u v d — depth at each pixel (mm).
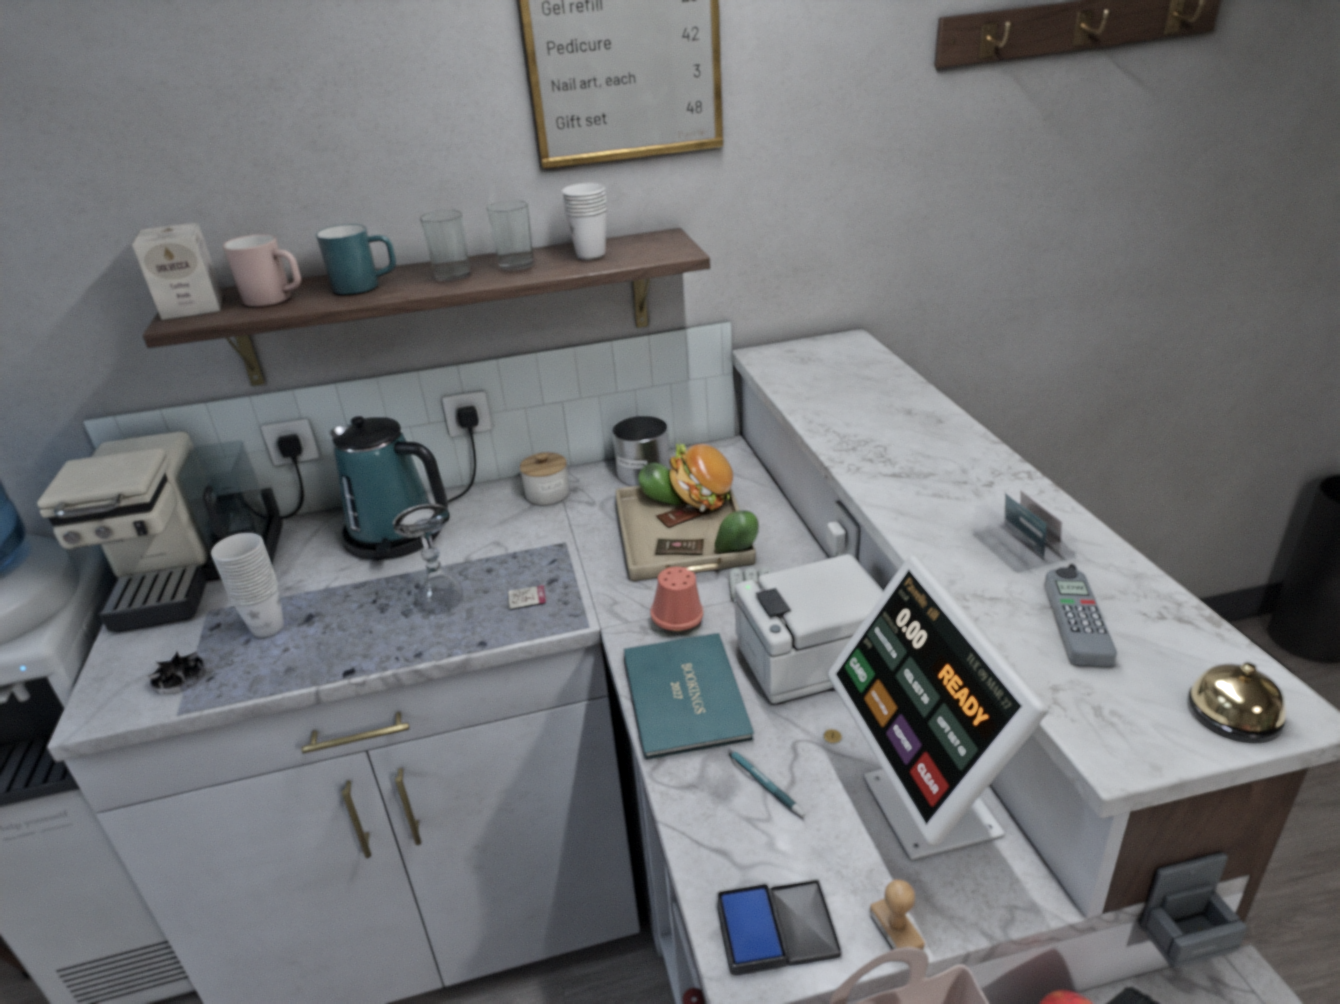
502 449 1869
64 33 1378
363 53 1476
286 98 1482
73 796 1630
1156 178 1930
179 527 1590
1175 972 1095
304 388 1711
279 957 1691
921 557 1239
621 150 1625
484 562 1648
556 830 1702
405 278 1578
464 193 1615
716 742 1244
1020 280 1974
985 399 2109
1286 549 2619
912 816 979
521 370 1793
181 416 1683
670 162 1673
